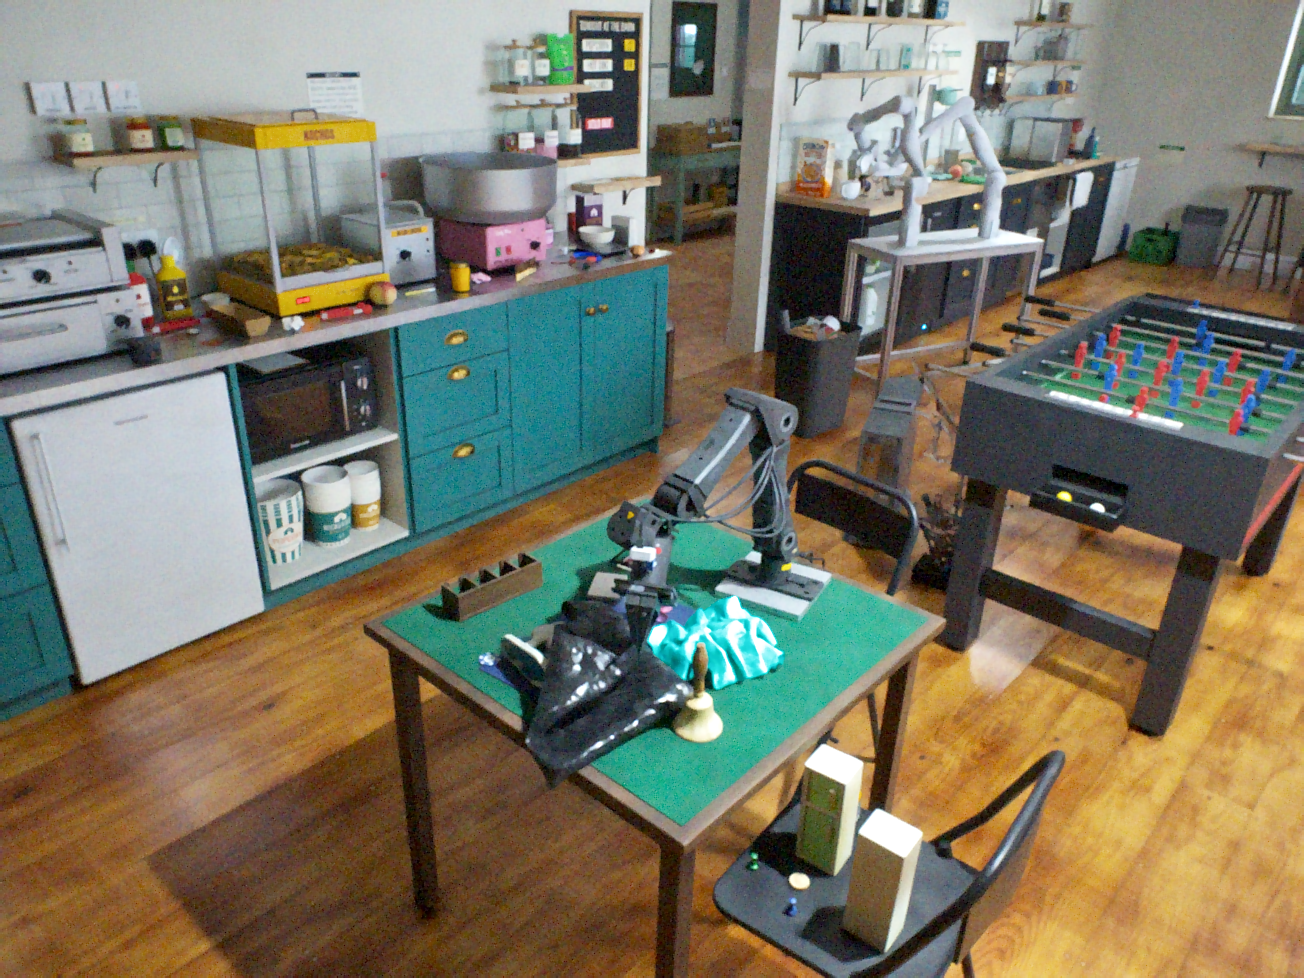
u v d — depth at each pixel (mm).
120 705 2737
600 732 1532
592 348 3862
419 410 3314
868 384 5380
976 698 2870
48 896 2144
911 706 2828
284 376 3009
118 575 2718
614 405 4082
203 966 1997
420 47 3584
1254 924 2163
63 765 2515
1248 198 7649
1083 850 2346
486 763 2564
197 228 3177
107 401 2554
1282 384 2877
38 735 2615
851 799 1634
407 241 3354
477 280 3469
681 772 1491
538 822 2380
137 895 2153
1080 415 2530
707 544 2147
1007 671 2996
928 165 6708
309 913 2122
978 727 2751
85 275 2548
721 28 8658
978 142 5034
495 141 3953
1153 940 2118
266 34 3159
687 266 7875
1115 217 8298
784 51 5180
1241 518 2345
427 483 3450
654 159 8434
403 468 3364
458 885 2201
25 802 2395
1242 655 3108
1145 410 2893
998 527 2919
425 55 3609
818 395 4539
